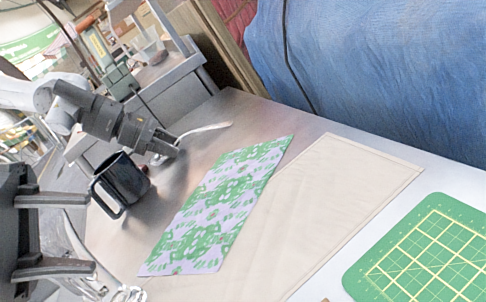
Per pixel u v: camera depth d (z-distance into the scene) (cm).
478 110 48.6
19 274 26.2
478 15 40.7
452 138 56.9
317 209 43.7
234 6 223.3
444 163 40.1
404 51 53.3
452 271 29.2
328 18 69.8
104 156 111.3
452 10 43.6
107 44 780.8
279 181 53.0
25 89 68.1
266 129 70.9
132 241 59.7
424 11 48.1
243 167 61.8
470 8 41.6
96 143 109.0
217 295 39.8
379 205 39.4
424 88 54.4
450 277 28.9
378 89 64.9
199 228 52.6
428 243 32.4
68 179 487.4
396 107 63.9
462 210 33.5
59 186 489.8
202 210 56.5
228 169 63.9
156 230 58.7
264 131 70.6
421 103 57.0
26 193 26.5
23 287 28.3
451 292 27.8
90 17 122.3
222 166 66.1
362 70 65.1
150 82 117.2
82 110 70.4
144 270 50.5
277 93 114.7
